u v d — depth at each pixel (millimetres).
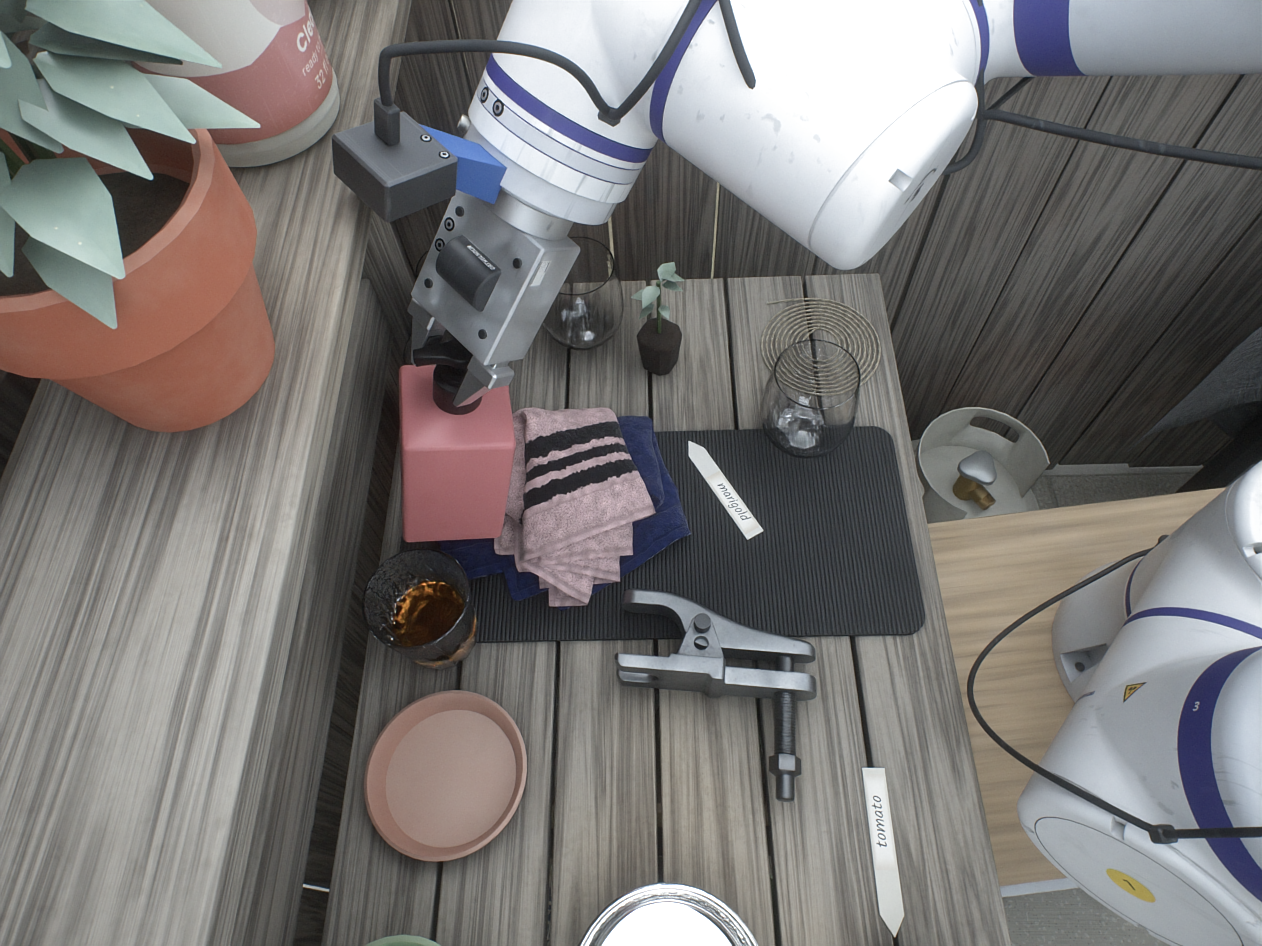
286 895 653
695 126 417
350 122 462
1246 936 524
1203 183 1130
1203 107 1031
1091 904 1420
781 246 1216
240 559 339
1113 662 637
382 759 716
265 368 378
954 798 699
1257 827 442
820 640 766
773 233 1194
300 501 353
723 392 899
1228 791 481
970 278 1278
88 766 303
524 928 664
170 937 276
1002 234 1201
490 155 463
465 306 535
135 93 259
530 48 377
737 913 664
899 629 765
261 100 414
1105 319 1366
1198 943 576
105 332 290
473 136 474
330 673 746
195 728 308
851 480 839
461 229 523
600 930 643
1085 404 1575
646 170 1099
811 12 389
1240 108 1032
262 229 426
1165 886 549
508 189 468
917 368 1472
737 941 651
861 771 712
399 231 1185
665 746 726
